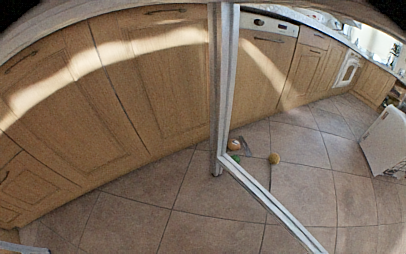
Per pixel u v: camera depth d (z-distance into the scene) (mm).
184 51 365
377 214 566
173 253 571
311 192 712
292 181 758
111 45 241
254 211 677
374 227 520
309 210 655
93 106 385
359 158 830
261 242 588
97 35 190
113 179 794
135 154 670
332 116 1122
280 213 458
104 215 671
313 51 524
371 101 1282
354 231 541
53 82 232
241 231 624
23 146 293
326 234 566
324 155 853
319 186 729
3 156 242
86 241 577
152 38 279
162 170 823
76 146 454
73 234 591
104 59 270
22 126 251
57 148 404
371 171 750
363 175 744
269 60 535
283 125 1017
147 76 393
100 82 326
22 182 368
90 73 283
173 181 783
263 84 676
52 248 514
